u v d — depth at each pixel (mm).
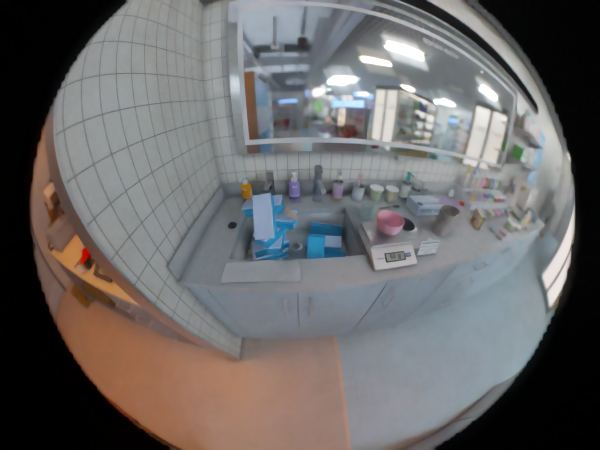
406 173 957
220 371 779
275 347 982
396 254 558
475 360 579
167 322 428
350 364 860
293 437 426
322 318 722
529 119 465
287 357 922
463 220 757
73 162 128
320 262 584
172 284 459
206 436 311
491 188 937
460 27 322
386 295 630
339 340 1021
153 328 695
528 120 468
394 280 520
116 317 850
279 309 635
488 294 1041
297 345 1000
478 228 667
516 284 962
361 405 597
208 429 372
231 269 542
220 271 538
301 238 890
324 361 894
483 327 788
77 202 149
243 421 496
